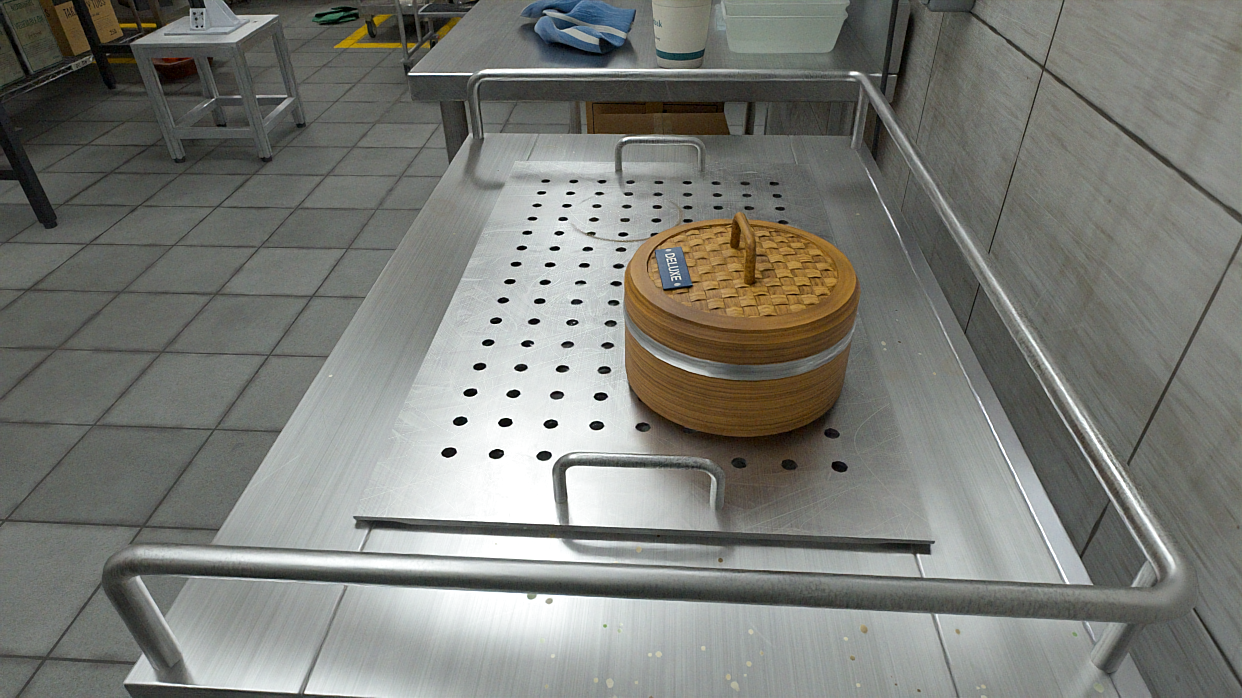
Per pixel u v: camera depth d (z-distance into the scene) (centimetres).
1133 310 52.8
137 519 160.6
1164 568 31.6
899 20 102.0
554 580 31.4
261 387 196.0
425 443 49.2
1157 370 50.0
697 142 82.0
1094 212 58.0
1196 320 46.5
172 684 36.7
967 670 36.5
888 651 37.4
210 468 172.5
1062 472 61.7
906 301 62.9
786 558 42.1
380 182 299.7
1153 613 29.9
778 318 44.5
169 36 299.6
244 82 299.6
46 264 251.0
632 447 48.6
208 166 316.2
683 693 35.9
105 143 340.1
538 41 123.8
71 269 248.0
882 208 76.9
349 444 50.2
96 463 174.5
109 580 33.4
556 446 48.8
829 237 70.8
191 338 214.6
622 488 45.7
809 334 44.4
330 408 53.2
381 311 63.2
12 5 357.6
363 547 43.4
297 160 319.7
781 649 37.6
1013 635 38.0
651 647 37.8
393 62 436.2
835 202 78.2
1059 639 37.8
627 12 121.3
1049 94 65.5
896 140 71.1
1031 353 43.7
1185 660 46.6
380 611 39.8
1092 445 37.3
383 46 464.9
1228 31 44.4
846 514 43.8
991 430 50.3
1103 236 56.7
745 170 83.7
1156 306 50.3
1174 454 48.1
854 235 72.4
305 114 366.5
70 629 139.4
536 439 49.3
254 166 315.3
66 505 164.2
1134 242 52.9
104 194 295.4
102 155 328.4
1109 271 55.8
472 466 47.5
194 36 298.9
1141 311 51.9
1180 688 47.0
